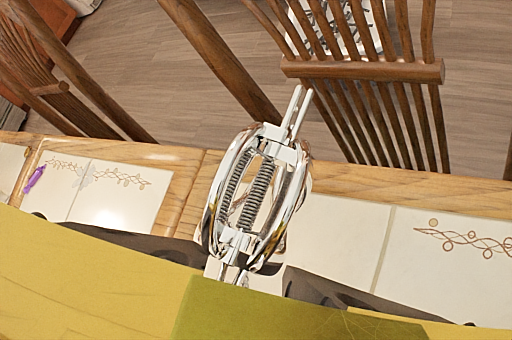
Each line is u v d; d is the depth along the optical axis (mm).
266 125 96
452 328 66
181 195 476
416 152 554
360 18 383
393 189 347
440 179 328
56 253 54
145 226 485
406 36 374
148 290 54
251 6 439
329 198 377
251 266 86
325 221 368
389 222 339
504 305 255
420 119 482
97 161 603
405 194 340
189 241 119
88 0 2859
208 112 1693
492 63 1128
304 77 501
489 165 1015
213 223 83
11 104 2590
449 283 288
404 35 374
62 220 590
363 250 338
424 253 309
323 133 1352
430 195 327
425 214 323
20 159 782
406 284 306
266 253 82
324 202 377
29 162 747
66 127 1163
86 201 574
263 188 93
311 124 1394
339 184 377
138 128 936
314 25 1273
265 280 373
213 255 89
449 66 1209
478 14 1224
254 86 599
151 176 519
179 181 488
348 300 89
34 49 766
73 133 1185
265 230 86
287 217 81
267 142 96
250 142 89
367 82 468
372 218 346
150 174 522
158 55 2120
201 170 477
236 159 84
